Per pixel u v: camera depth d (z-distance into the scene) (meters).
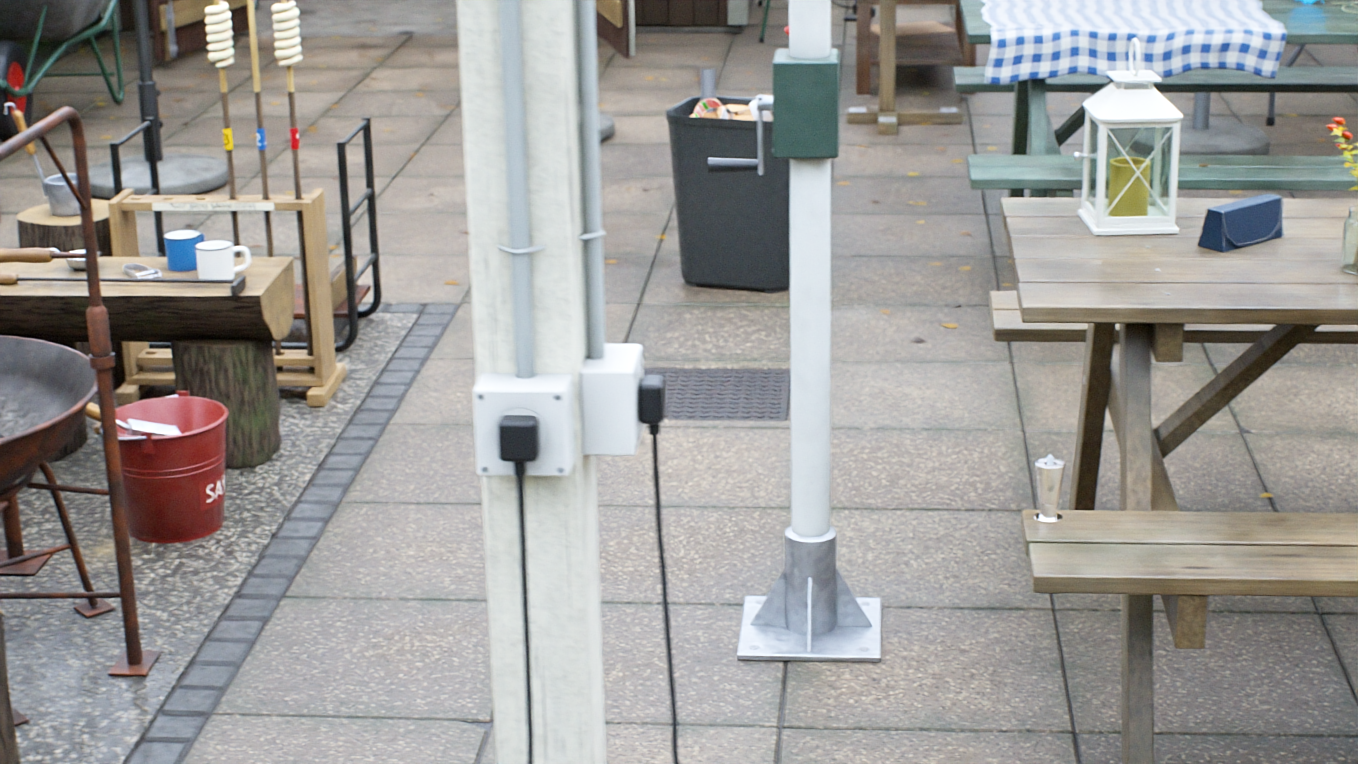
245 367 5.021
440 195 7.482
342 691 4.010
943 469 4.993
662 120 8.534
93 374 4.104
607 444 2.095
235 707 3.957
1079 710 3.883
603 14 9.836
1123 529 3.493
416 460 5.113
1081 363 5.684
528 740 2.057
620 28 9.609
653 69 9.509
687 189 6.292
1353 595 3.302
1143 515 3.546
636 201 7.353
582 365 2.090
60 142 8.400
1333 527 3.482
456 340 5.964
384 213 7.278
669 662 2.140
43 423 3.834
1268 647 4.102
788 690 3.980
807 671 4.050
